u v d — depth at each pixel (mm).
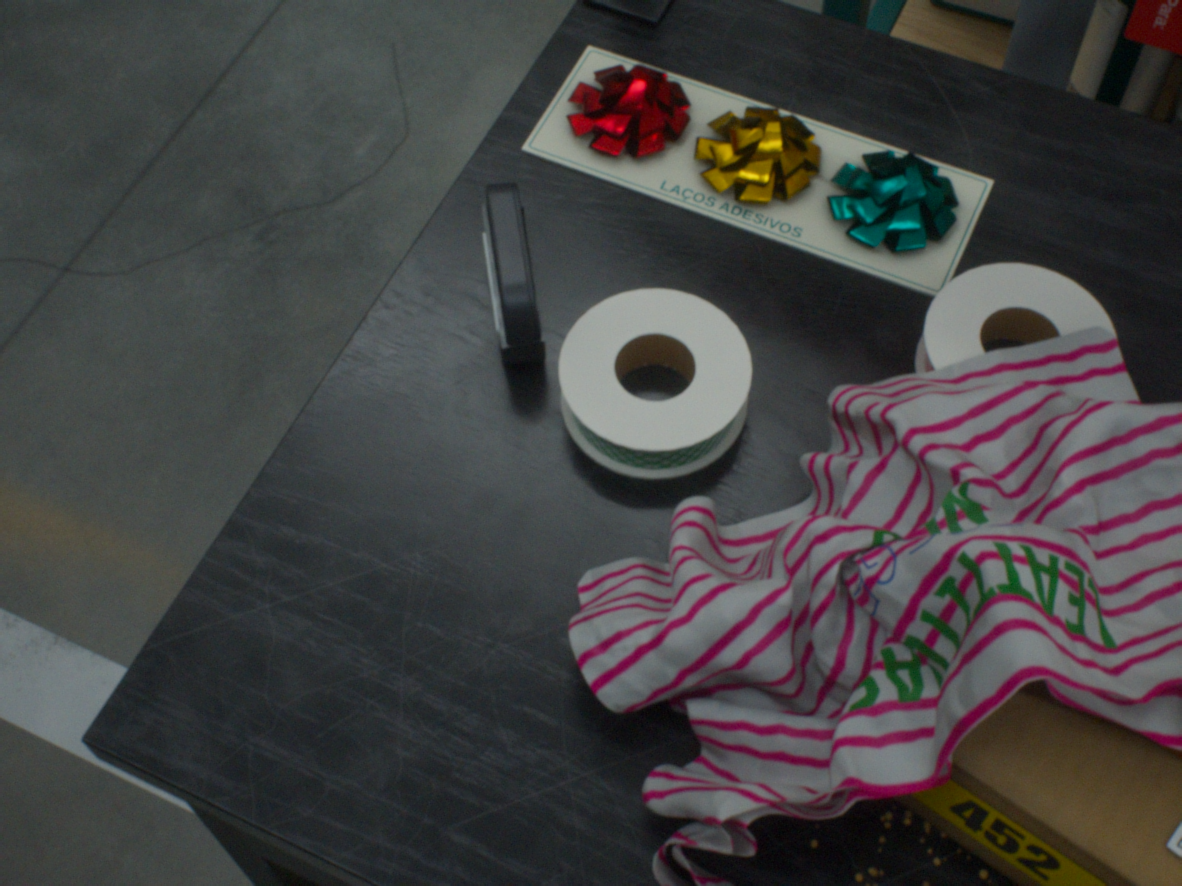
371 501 649
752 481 652
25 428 1554
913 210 705
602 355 656
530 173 742
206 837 1334
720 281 707
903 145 749
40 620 1443
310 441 665
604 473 655
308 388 1575
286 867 691
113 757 593
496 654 612
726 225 724
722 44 786
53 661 1421
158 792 1355
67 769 1367
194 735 596
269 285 1645
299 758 591
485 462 658
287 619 621
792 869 566
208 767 589
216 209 1700
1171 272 706
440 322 697
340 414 672
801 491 649
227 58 1821
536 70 778
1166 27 648
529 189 737
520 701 602
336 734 595
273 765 589
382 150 1742
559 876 566
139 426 1554
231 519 645
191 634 618
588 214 729
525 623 619
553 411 671
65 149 1749
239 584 630
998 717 523
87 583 1463
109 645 1429
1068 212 726
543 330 694
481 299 703
